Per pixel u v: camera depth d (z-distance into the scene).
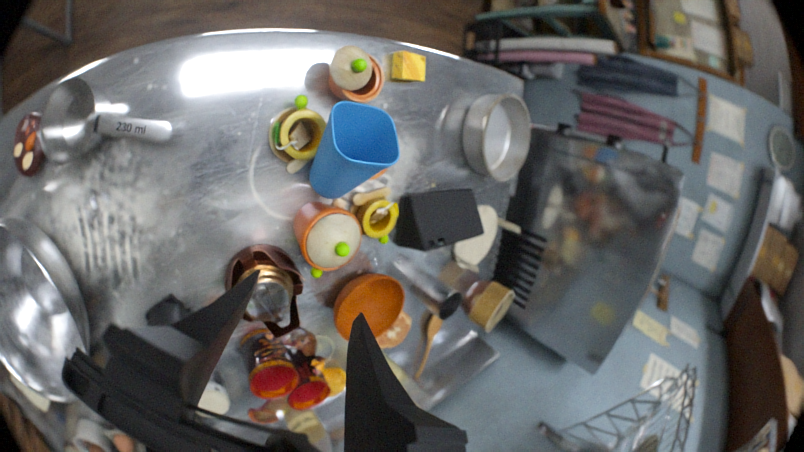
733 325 0.531
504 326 0.896
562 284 0.623
